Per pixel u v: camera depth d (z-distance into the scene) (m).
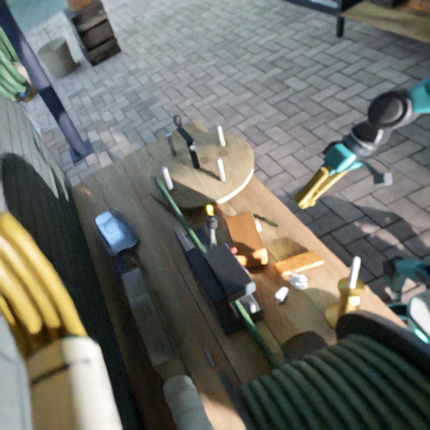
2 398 0.410
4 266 0.339
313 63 2.789
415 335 0.441
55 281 0.354
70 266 0.991
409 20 2.364
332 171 0.790
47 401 0.299
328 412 0.443
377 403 0.427
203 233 1.122
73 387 0.301
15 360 0.477
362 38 2.750
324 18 3.117
